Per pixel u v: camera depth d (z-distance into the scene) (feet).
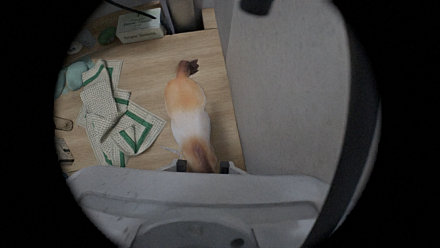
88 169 0.323
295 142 0.523
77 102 1.612
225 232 0.176
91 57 1.739
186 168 0.544
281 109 0.593
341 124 0.307
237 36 1.043
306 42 0.374
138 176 0.330
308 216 0.239
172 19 1.731
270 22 0.542
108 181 0.292
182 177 0.347
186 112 0.521
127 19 1.641
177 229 0.172
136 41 1.784
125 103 1.577
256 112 0.914
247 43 0.860
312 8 0.315
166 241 0.173
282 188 0.322
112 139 1.400
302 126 0.467
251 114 1.028
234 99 1.563
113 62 1.714
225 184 0.331
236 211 0.255
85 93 1.499
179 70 0.574
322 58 0.331
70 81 1.534
